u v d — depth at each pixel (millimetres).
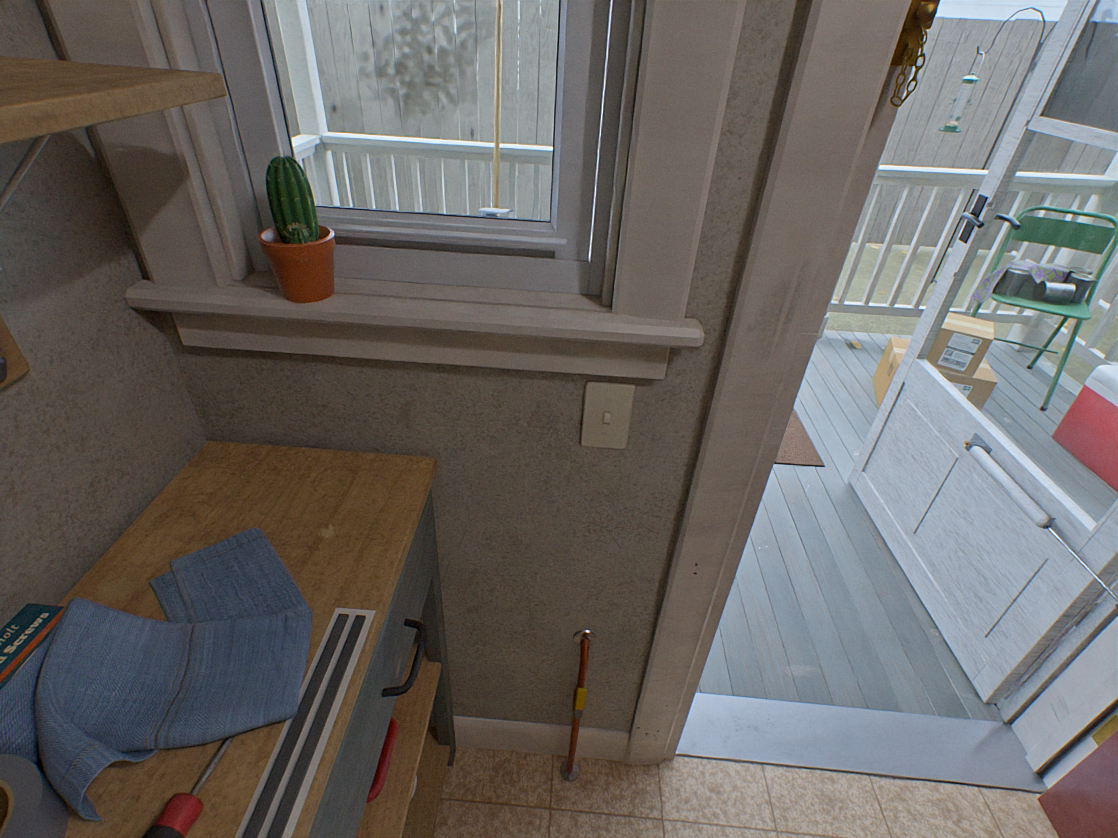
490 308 732
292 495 794
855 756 1414
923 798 1351
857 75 570
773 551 1947
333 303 723
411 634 806
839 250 683
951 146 4222
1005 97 4036
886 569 1907
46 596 652
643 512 941
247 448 872
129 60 606
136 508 776
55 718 470
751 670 1589
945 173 2773
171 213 692
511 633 1149
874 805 1333
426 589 879
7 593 607
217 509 767
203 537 727
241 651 574
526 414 845
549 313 728
